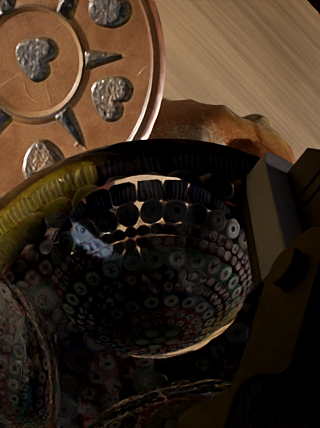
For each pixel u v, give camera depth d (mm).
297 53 501
